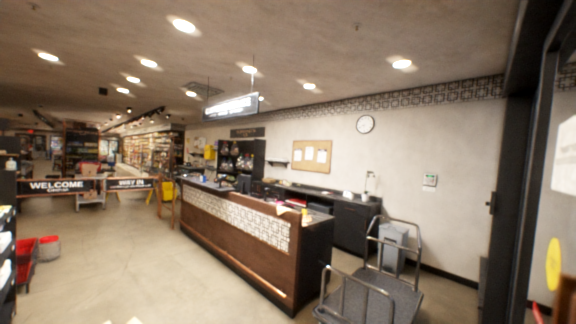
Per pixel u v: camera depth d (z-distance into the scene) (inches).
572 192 19.49
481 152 105.33
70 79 154.46
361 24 71.14
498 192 62.71
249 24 75.18
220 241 116.02
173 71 125.21
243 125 252.64
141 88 165.74
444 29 70.89
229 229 109.54
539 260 27.01
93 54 108.89
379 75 111.51
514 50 38.59
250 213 96.64
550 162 27.10
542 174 30.13
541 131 33.18
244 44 89.09
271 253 86.38
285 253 80.41
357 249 130.38
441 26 69.48
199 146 325.50
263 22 73.53
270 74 119.99
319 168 173.64
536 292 26.74
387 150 136.79
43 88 186.14
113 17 76.34
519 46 37.08
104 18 77.30
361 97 149.00
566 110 23.51
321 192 163.15
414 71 104.03
